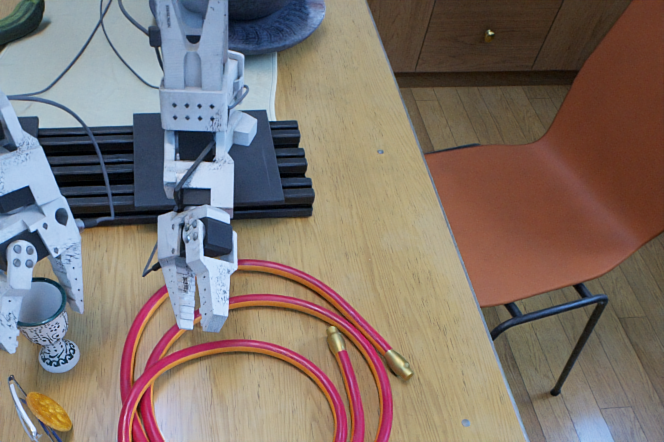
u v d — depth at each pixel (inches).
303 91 29.04
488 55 74.35
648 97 38.13
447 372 20.93
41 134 24.75
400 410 20.06
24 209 15.99
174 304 19.24
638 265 63.73
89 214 23.38
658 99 37.61
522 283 38.20
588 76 41.37
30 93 27.11
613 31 39.31
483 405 20.29
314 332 21.58
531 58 75.25
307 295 22.45
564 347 57.69
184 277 19.20
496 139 73.76
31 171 15.31
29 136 14.96
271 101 28.41
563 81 79.84
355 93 29.13
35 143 15.13
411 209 25.09
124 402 18.76
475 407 20.24
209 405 19.84
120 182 24.45
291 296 22.40
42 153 15.22
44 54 29.60
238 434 19.34
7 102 14.32
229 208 18.30
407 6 68.17
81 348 20.80
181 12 17.80
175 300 19.15
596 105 41.27
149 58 29.80
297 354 20.46
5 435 18.97
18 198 15.60
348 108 28.49
